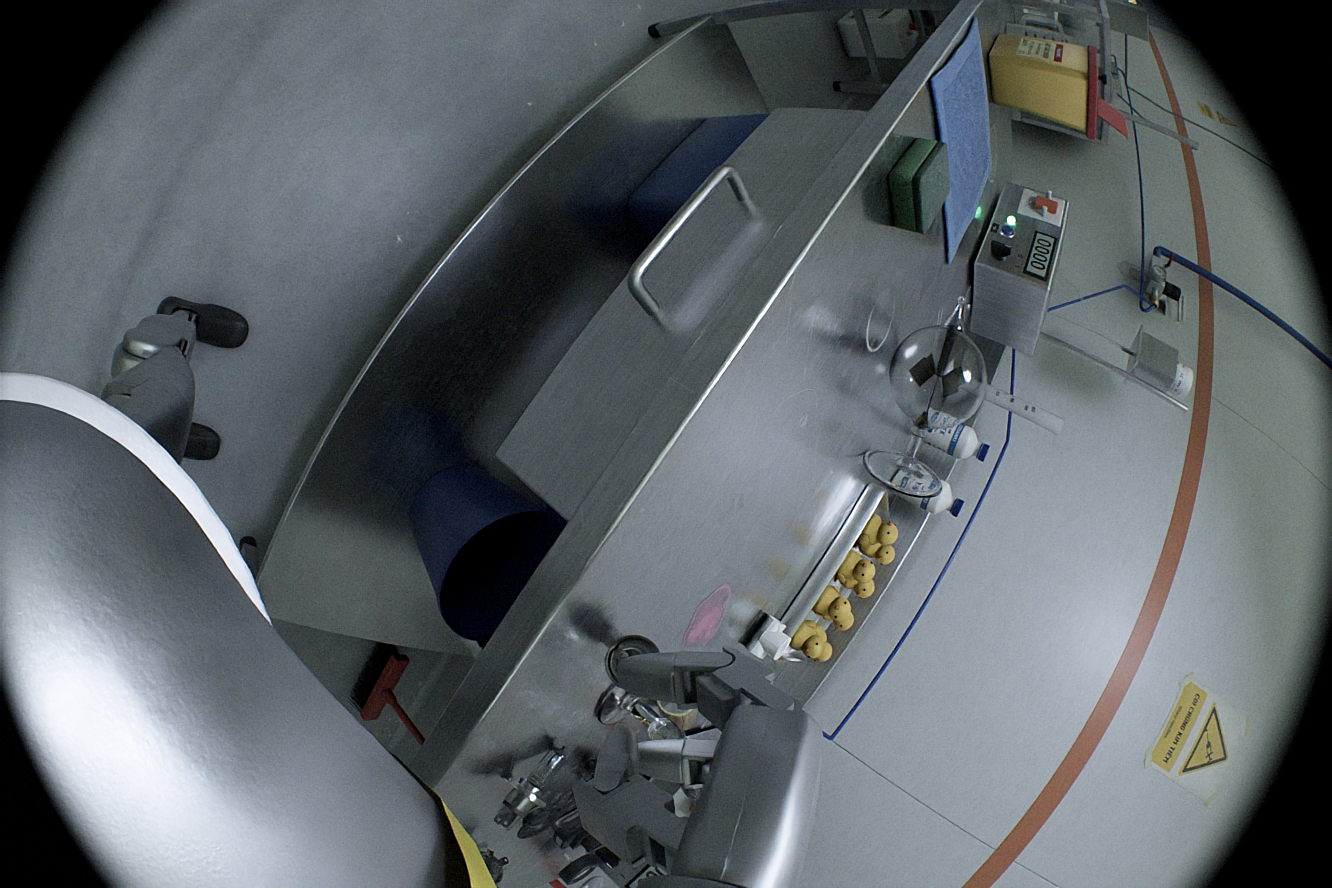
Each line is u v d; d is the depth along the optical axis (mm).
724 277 339
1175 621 523
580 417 353
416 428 802
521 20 677
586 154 768
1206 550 517
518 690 292
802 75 1280
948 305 625
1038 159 1010
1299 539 329
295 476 839
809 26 1168
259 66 399
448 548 704
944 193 364
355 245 734
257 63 392
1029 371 873
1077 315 838
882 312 438
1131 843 384
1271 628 340
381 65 564
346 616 836
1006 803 589
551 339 927
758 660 678
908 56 1500
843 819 734
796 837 116
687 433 296
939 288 558
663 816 145
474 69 690
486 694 283
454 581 893
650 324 356
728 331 301
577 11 734
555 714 340
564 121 891
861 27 1063
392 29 528
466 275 738
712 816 124
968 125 423
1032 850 511
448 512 761
